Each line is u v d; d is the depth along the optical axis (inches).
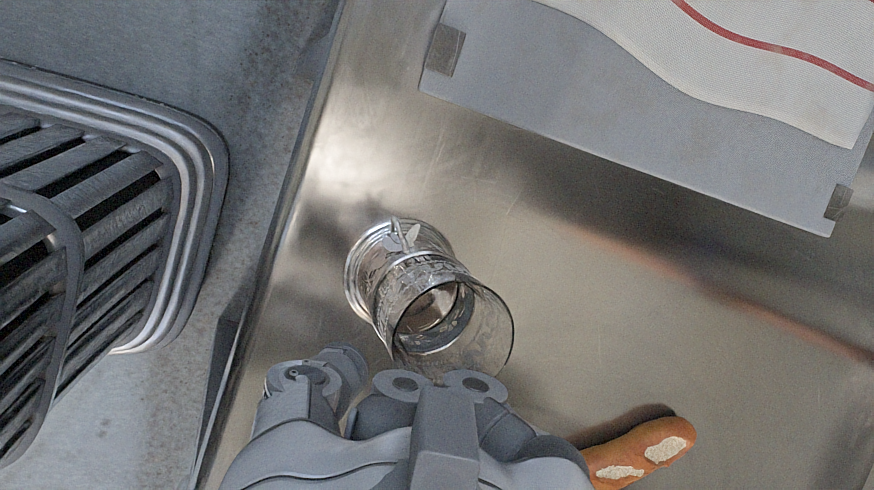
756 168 19.14
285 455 6.20
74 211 25.94
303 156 15.57
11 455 24.92
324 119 15.45
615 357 19.48
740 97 18.38
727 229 19.71
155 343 43.68
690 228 19.30
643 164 17.96
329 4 49.11
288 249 15.84
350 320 16.71
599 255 18.55
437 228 16.91
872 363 22.84
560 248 18.13
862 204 21.12
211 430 16.57
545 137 17.27
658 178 18.59
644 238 18.89
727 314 20.42
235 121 48.88
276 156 50.32
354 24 15.19
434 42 15.46
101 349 33.28
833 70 19.18
